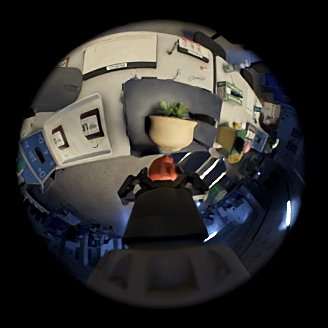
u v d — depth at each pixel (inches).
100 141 12.97
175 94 6.79
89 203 66.12
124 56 4.12
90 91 6.63
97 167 44.85
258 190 178.95
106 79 6.47
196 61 6.52
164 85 5.93
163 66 7.33
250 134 21.61
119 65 5.15
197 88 6.49
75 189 48.83
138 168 54.82
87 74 3.84
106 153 13.50
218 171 29.94
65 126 7.66
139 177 5.41
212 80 9.58
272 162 132.73
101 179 51.56
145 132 8.88
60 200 49.77
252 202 163.68
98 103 8.65
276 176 112.50
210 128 10.50
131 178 5.27
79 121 8.85
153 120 5.61
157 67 7.35
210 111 8.73
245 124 18.20
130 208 88.52
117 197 69.17
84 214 81.96
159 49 4.48
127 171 53.87
